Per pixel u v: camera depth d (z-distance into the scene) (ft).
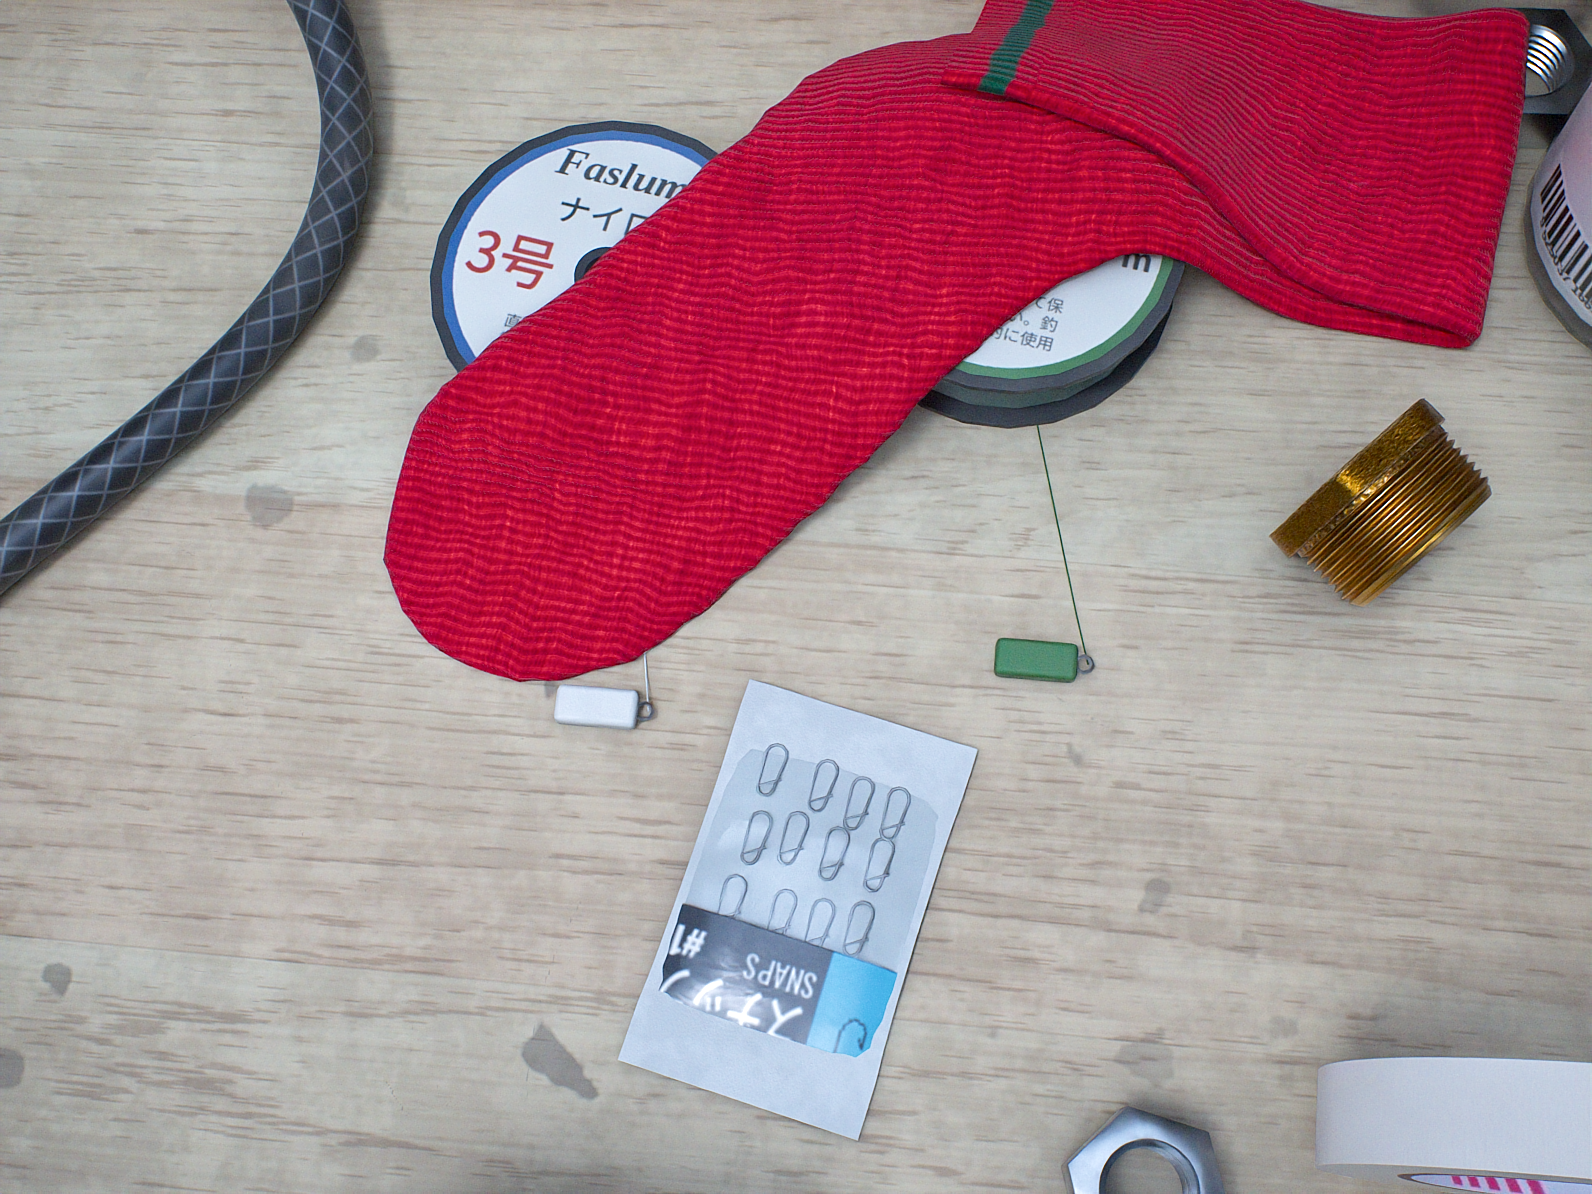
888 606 1.469
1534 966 1.371
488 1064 1.370
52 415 1.538
